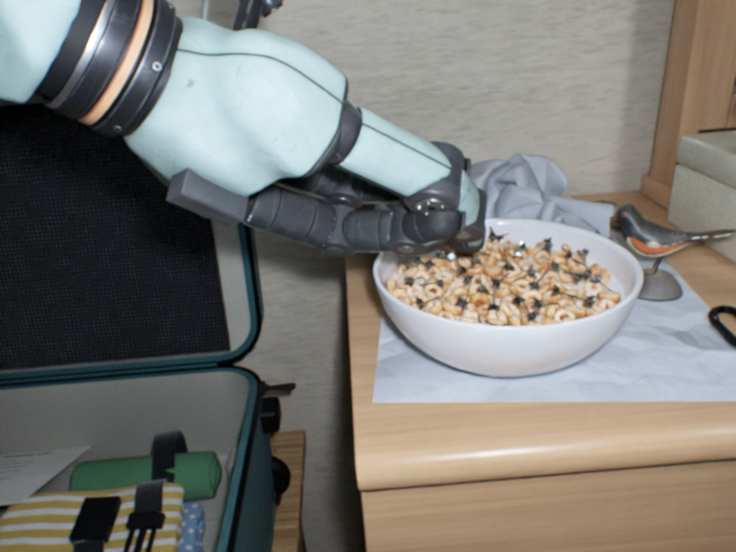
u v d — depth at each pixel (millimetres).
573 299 356
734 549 370
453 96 639
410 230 307
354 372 387
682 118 574
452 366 385
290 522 646
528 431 325
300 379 786
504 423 332
